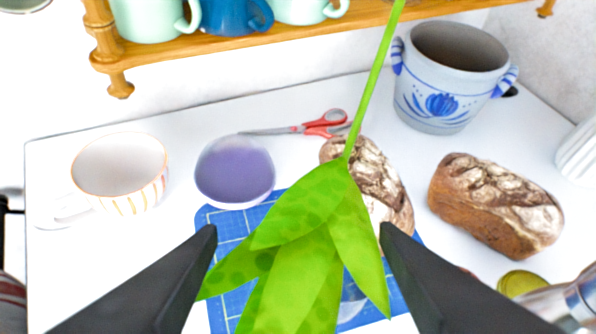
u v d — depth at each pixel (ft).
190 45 1.340
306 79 2.502
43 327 1.371
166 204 1.767
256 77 2.313
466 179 1.609
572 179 2.084
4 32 1.582
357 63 2.597
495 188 1.565
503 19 2.724
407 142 2.195
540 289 0.956
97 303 0.342
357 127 0.630
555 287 0.910
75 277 1.502
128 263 1.560
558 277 1.695
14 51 1.647
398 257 0.446
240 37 1.404
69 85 1.856
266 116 2.236
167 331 0.336
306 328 0.505
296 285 0.497
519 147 2.253
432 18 2.598
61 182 1.796
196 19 1.295
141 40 1.311
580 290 0.809
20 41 1.630
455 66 2.395
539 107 2.539
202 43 1.355
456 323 0.309
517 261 1.731
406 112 2.221
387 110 2.374
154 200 1.603
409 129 2.272
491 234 1.680
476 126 2.347
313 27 1.501
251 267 0.521
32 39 1.645
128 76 1.956
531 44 2.589
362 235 0.544
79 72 1.833
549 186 2.062
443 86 1.968
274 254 0.542
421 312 0.364
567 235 1.854
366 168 1.537
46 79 1.789
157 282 0.379
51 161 1.874
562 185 2.076
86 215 1.584
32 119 1.899
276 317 0.454
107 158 1.721
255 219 1.743
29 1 1.281
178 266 0.413
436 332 0.325
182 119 2.155
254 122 2.192
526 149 2.246
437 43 2.331
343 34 2.366
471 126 2.343
